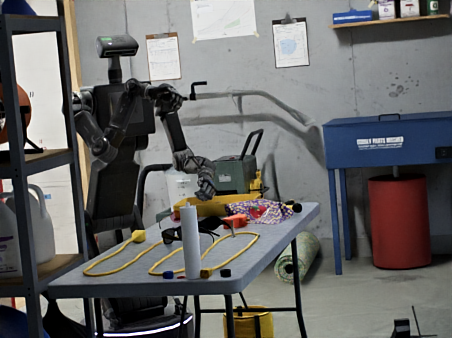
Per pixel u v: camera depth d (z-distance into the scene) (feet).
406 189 21.045
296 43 22.765
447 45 22.003
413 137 20.599
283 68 22.925
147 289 10.421
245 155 22.593
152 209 24.098
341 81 22.649
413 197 21.094
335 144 20.998
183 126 23.659
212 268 10.571
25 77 23.523
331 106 22.772
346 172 22.877
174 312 15.810
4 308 12.308
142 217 24.184
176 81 23.564
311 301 19.322
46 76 23.395
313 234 23.105
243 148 21.648
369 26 22.351
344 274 21.374
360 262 22.422
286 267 21.020
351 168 22.838
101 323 11.286
